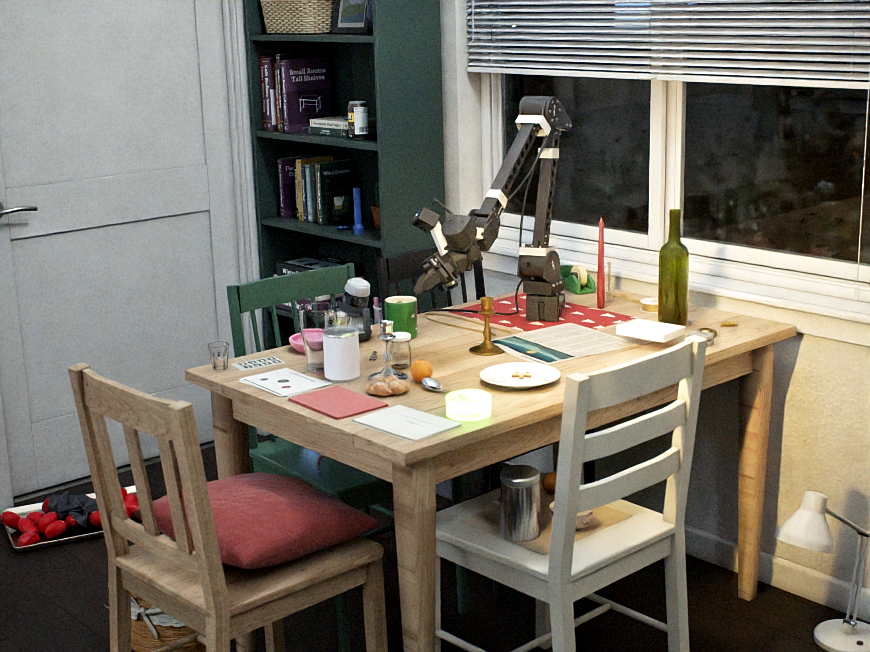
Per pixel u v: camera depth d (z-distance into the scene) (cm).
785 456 343.3
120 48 426.7
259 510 264.6
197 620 254.8
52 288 425.4
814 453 336.3
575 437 248.4
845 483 330.9
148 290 449.3
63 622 343.3
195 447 237.8
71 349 433.7
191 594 255.8
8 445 423.7
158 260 449.8
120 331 444.8
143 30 431.0
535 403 272.3
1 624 343.2
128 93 431.4
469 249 300.2
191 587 258.8
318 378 293.9
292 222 452.5
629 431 259.6
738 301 343.9
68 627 340.5
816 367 330.9
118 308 442.7
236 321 331.2
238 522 259.7
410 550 257.8
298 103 443.3
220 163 458.6
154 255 448.4
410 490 253.8
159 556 256.1
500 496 276.9
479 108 419.6
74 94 418.8
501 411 267.8
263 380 292.5
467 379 290.2
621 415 295.9
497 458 270.8
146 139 438.7
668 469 273.8
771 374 330.8
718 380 319.0
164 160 444.6
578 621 295.5
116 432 449.6
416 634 262.3
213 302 467.8
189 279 459.4
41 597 358.0
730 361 321.0
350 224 444.7
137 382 452.7
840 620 329.3
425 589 261.1
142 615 317.8
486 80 415.4
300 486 280.3
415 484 253.6
